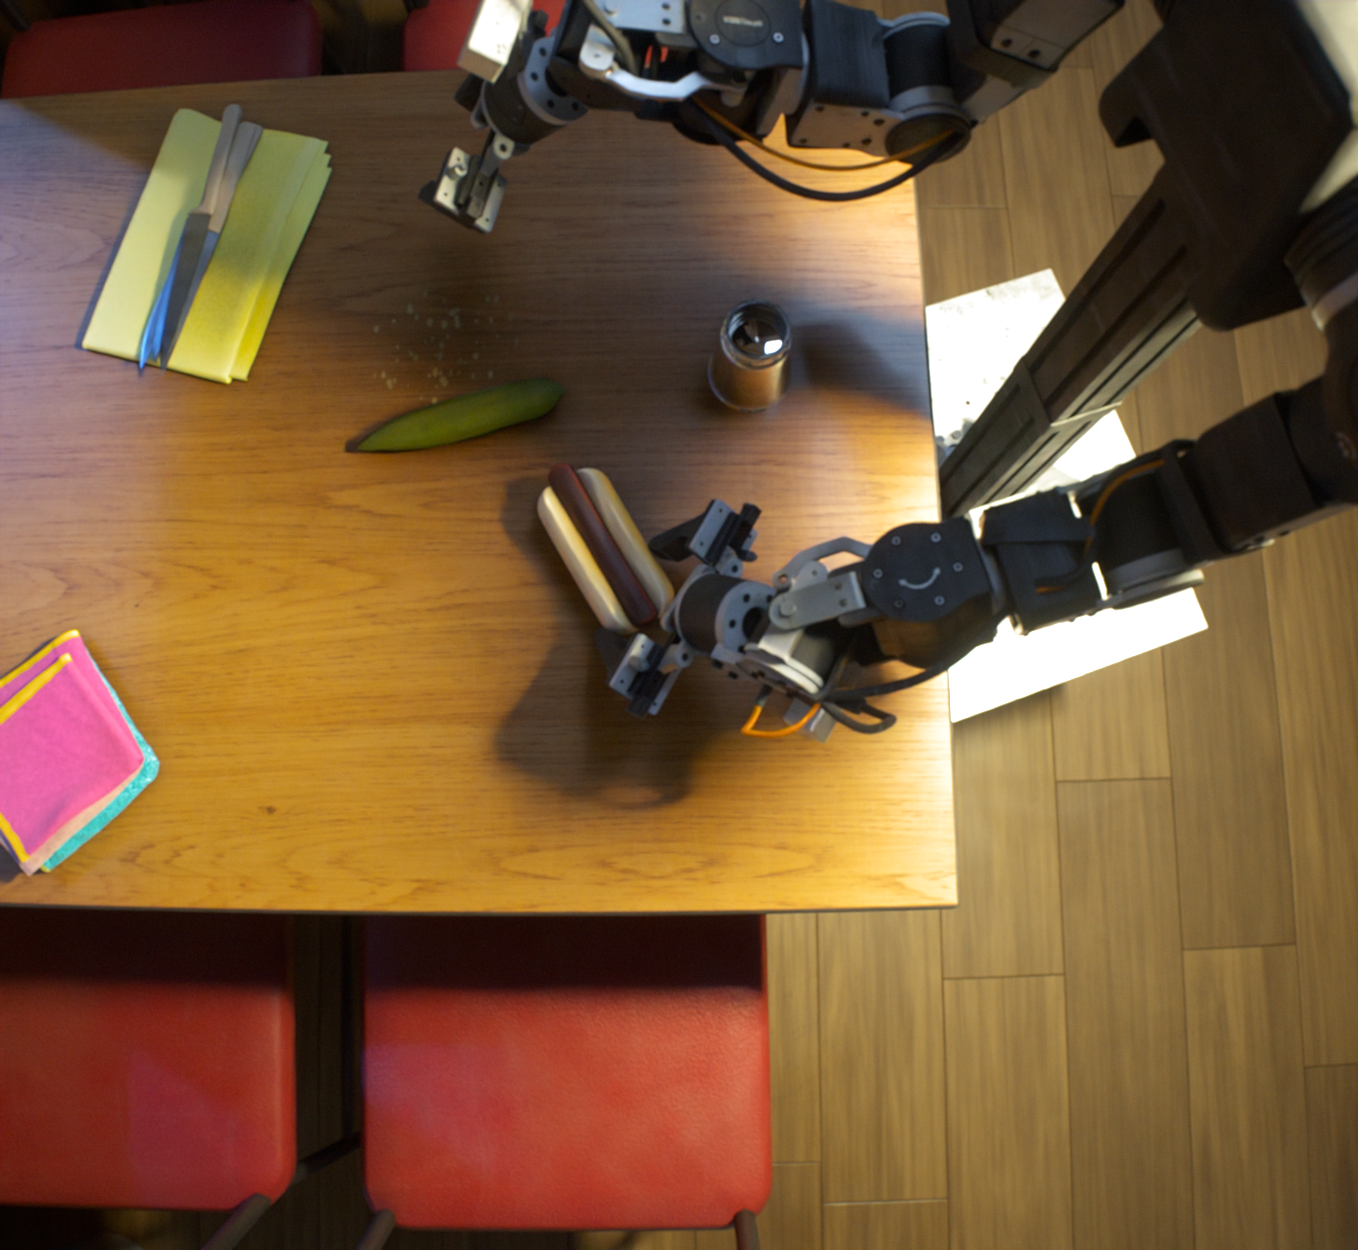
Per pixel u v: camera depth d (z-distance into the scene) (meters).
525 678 0.868
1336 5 0.406
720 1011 1.066
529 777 0.854
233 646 0.875
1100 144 1.761
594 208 0.940
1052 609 0.627
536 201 0.942
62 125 0.965
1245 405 1.677
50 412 0.913
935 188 1.748
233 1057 1.062
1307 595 1.621
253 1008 1.073
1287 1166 1.473
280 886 0.840
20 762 0.835
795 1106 1.501
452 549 0.887
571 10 0.643
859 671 0.745
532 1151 1.043
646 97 0.632
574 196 0.942
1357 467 0.468
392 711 0.864
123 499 0.898
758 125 0.706
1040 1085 1.500
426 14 1.276
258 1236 1.474
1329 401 0.470
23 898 0.840
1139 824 1.564
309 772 0.856
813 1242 1.466
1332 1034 1.505
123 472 0.903
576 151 0.950
